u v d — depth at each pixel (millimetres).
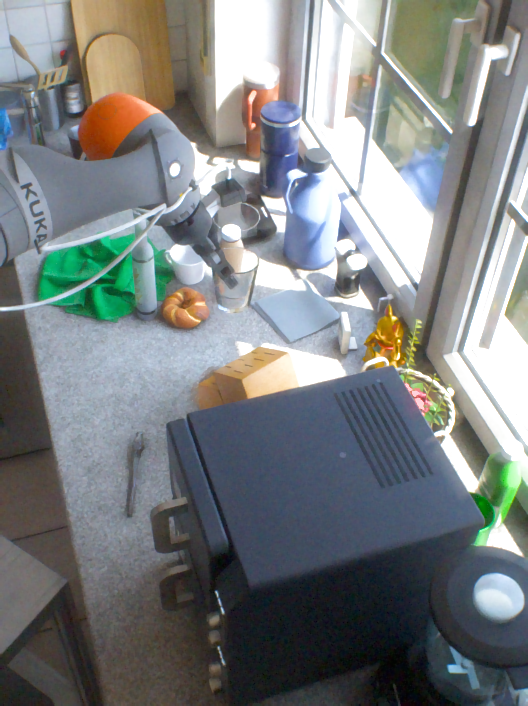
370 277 2002
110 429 1676
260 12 2115
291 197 1928
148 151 1164
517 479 1441
